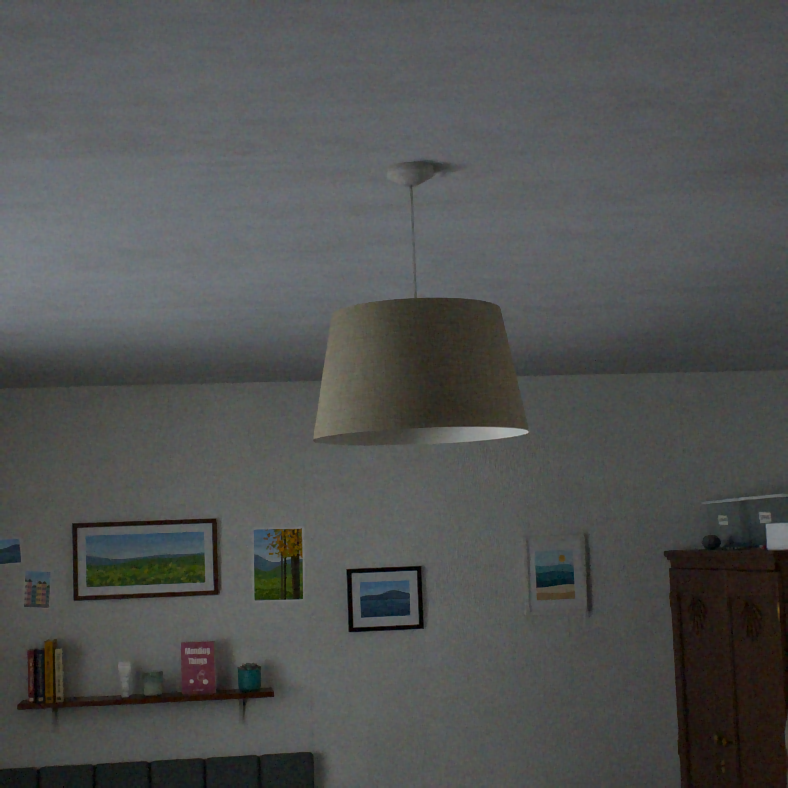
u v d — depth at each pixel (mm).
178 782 5261
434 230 2972
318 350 4719
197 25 1756
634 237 3120
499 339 2353
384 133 2254
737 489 5770
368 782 5430
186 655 5295
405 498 5576
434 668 5516
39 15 1699
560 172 2538
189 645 5299
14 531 5355
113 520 5411
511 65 1952
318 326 4205
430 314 2286
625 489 5704
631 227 3017
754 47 1914
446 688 5513
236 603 5439
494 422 2274
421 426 2230
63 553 5371
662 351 5100
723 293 3902
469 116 2181
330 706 5444
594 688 5594
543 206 2794
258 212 2750
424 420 2233
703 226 3034
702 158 2479
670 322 4404
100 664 5343
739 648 4950
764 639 4723
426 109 2137
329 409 2329
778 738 4599
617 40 1869
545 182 2606
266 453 5521
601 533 5670
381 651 5495
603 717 5586
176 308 3795
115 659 5352
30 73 1903
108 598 5354
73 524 5365
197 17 1729
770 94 2125
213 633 5414
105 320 3942
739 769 4966
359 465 5566
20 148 2251
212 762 5287
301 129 2214
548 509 5651
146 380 5348
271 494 5506
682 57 1945
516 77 2004
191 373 5192
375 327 2297
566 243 3156
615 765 5570
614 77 2020
